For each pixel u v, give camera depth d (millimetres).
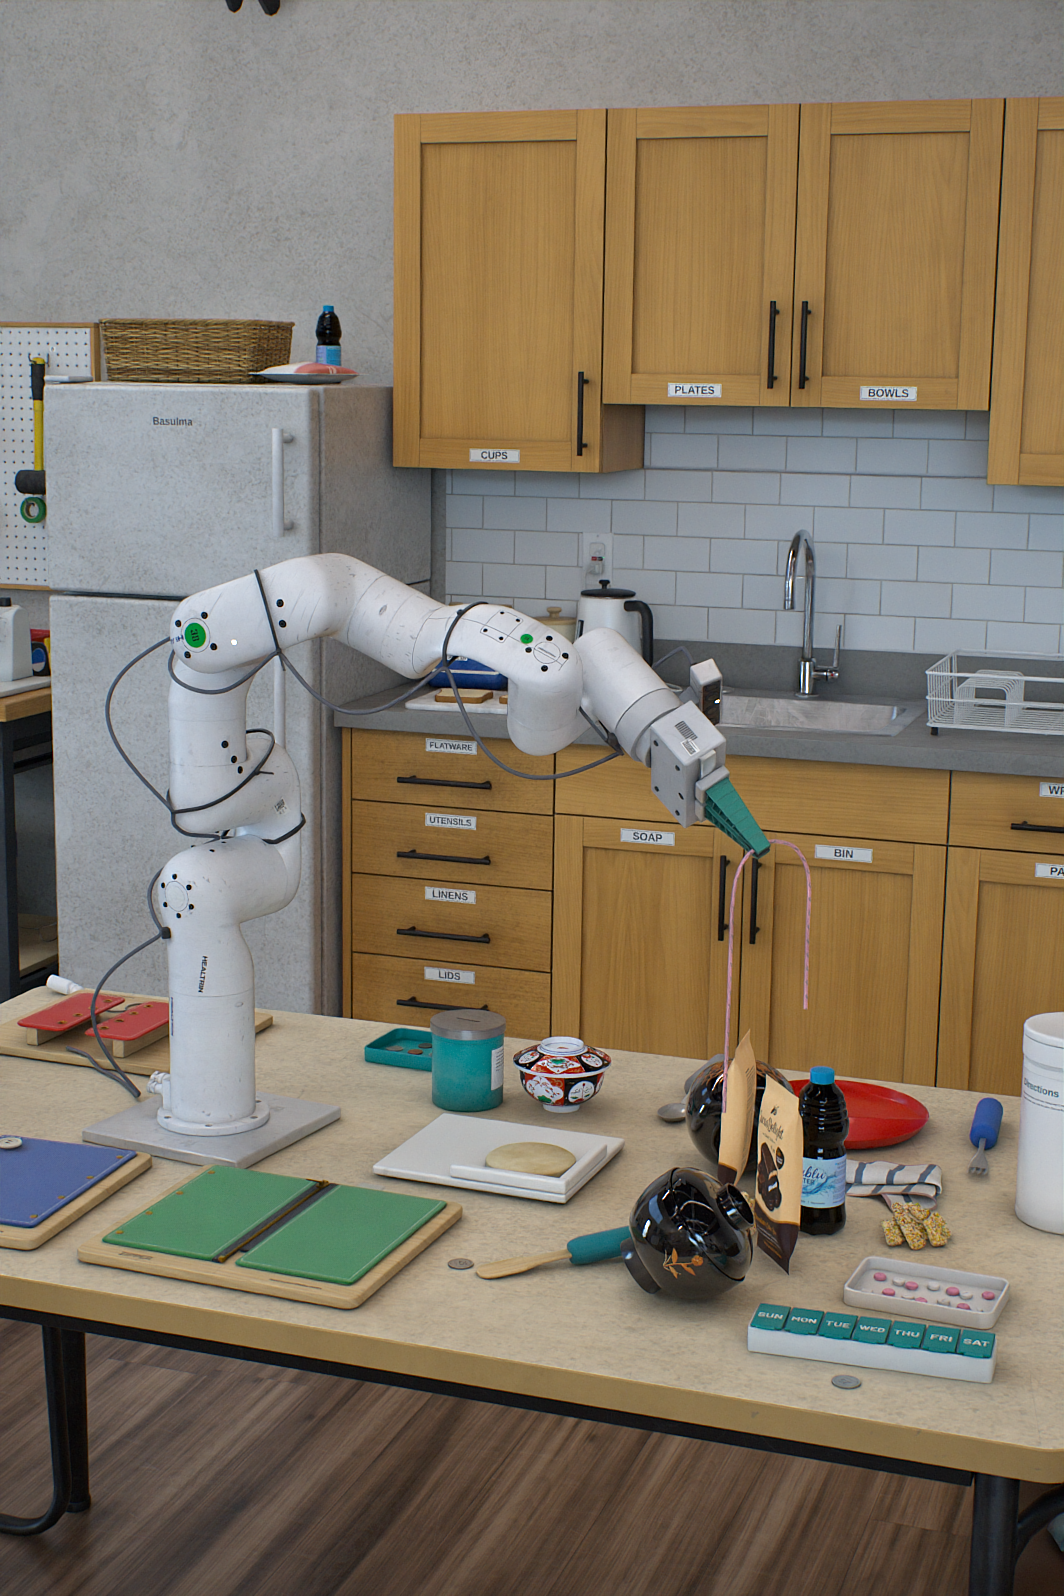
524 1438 3384
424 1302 2068
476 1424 3426
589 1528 3123
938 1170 2395
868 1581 2996
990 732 4324
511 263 4564
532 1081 2577
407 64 4890
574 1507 3180
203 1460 3302
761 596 4820
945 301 4289
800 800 4278
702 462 4813
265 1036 2881
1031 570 4620
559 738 2272
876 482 4695
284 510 4419
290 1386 3545
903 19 4527
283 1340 2025
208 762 2407
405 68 4893
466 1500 3196
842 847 4266
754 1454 3343
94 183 5191
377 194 4965
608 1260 2171
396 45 4891
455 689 2242
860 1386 1908
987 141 4205
